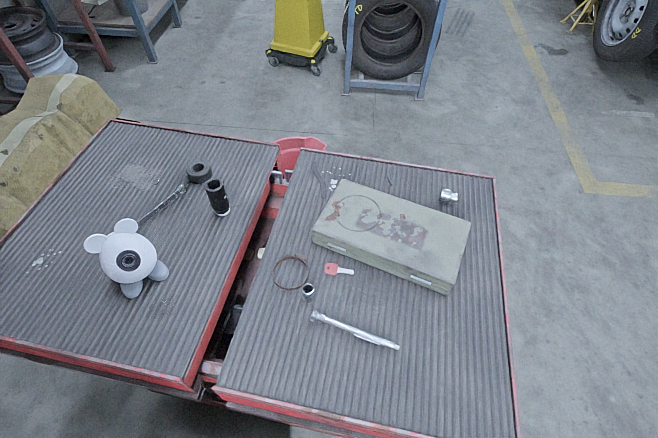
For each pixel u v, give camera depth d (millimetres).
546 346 1373
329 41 2551
